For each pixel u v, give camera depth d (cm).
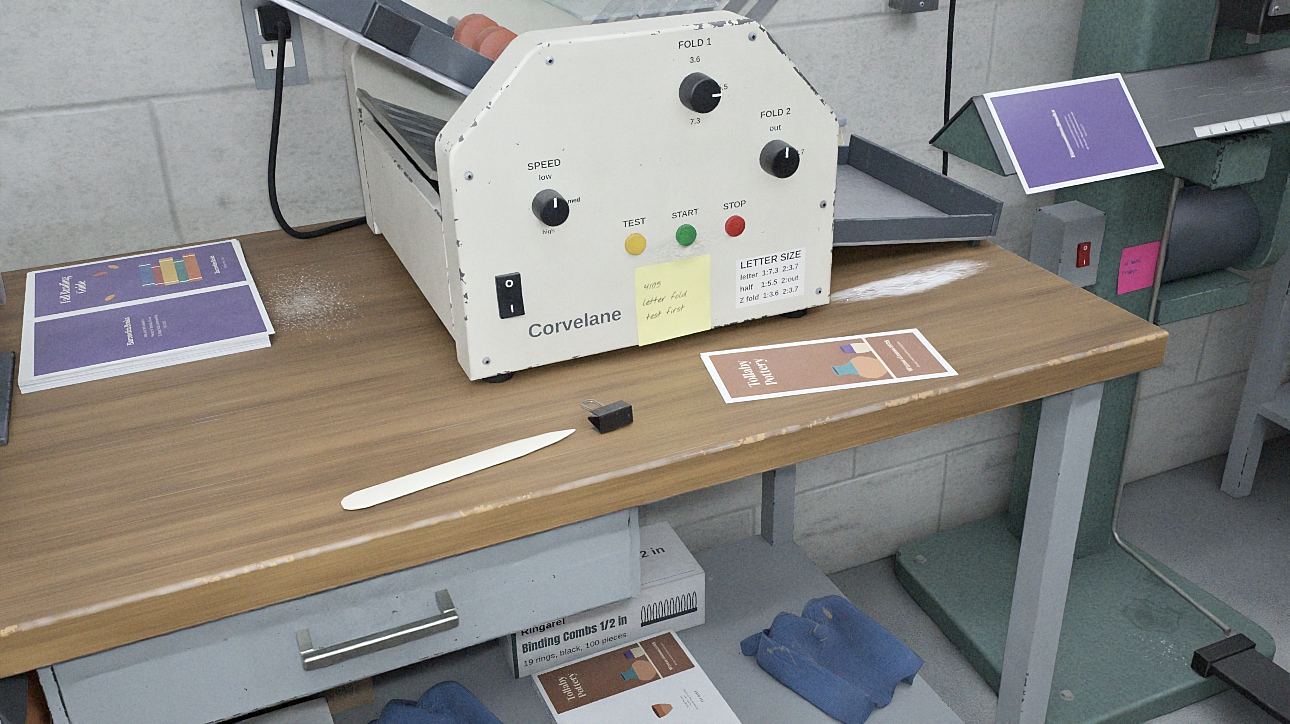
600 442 95.9
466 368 104.1
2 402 102.6
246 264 128.6
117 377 108.0
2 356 110.6
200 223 144.5
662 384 104.6
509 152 95.7
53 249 138.9
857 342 110.8
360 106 129.1
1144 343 111.0
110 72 133.6
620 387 104.3
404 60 95.2
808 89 104.9
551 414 100.2
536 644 161.7
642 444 95.5
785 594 178.1
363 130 128.5
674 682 159.0
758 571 183.2
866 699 154.3
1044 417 120.6
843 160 154.7
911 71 178.2
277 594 83.7
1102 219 180.3
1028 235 202.1
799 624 161.4
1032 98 146.5
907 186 144.0
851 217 132.3
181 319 116.1
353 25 93.9
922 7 168.9
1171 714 184.6
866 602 210.0
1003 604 201.2
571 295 103.7
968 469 220.7
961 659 196.5
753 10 110.2
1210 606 199.9
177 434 98.6
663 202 103.6
